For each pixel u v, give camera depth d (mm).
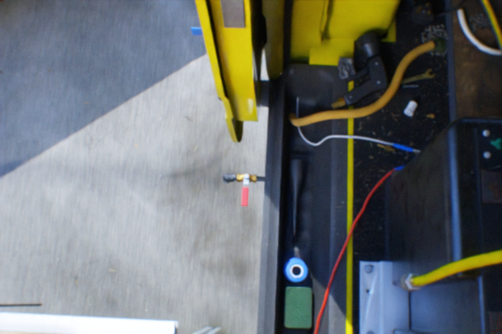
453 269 747
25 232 1763
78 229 1764
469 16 1315
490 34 1296
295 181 1328
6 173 1817
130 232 1759
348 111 1247
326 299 1180
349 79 1264
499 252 675
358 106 1270
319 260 1266
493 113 1249
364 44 1258
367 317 1139
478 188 792
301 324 1244
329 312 1163
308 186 1365
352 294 1158
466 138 818
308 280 1304
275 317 1223
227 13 815
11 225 1770
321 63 1309
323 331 1182
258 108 1305
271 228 1296
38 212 1780
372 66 1259
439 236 828
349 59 1278
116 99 1882
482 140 808
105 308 1697
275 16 1140
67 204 1786
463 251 774
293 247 1322
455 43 1297
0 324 1000
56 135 1850
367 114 1251
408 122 1258
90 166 1819
